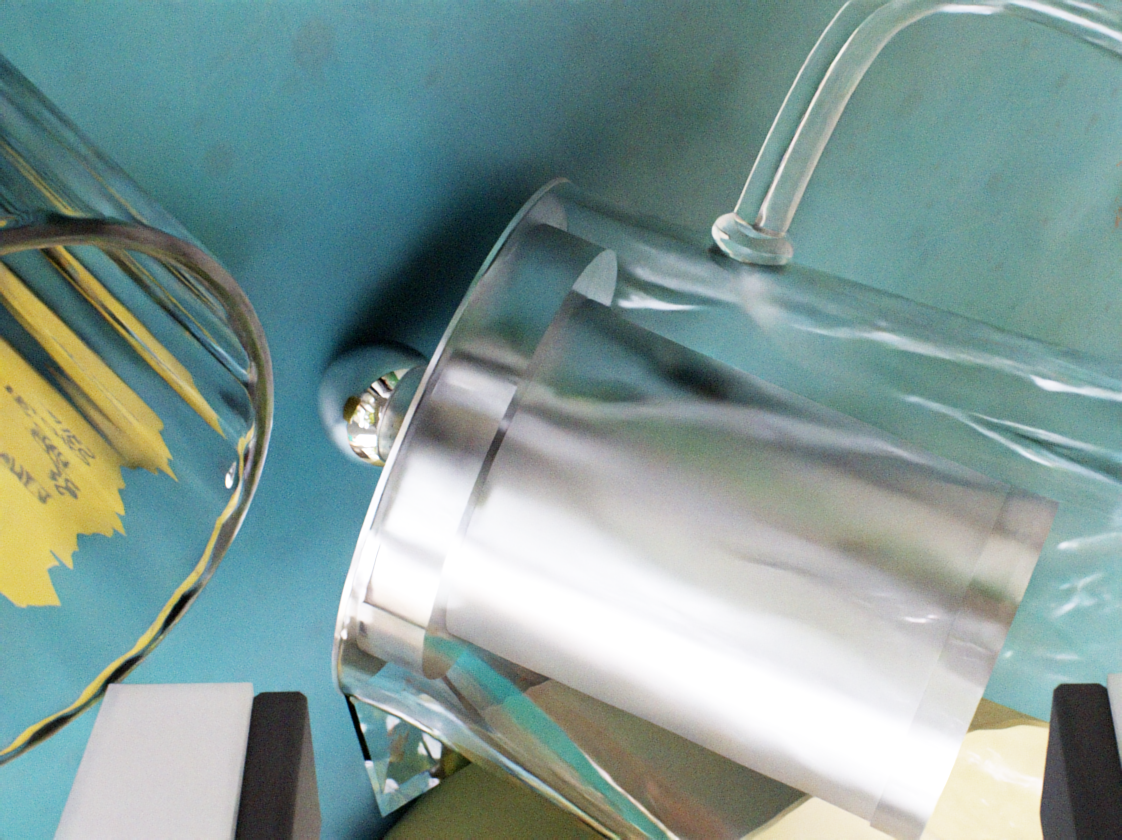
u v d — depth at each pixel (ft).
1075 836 0.336
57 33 1.223
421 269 1.478
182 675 1.544
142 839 0.332
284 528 1.528
